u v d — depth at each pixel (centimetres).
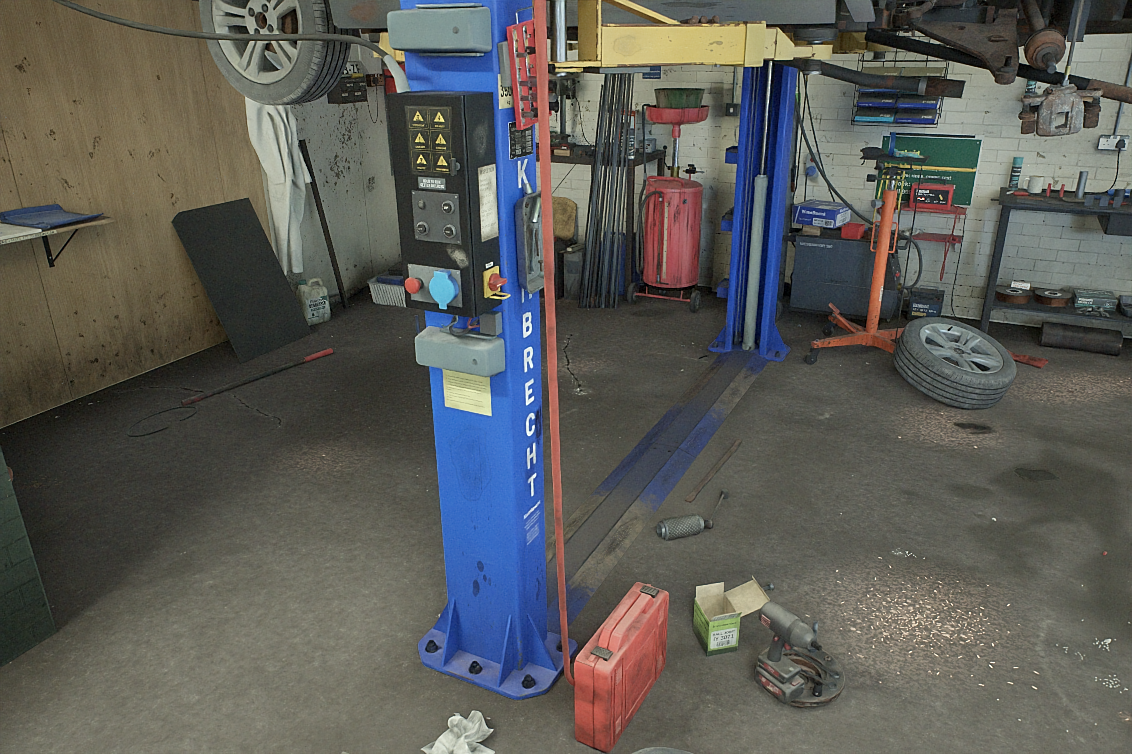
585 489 355.7
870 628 271.1
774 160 472.9
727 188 598.4
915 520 331.2
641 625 228.3
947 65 520.5
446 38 180.4
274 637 268.9
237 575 300.2
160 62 459.2
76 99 420.8
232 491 356.0
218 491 356.1
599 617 277.1
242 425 416.9
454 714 237.8
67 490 357.7
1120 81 484.5
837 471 368.9
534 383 227.6
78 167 427.5
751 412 427.4
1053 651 260.4
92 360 451.8
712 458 381.0
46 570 303.8
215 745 227.9
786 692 233.4
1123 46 478.3
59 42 408.8
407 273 200.6
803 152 577.0
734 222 478.1
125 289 462.5
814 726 232.8
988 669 253.2
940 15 251.3
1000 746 225.8
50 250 421.1
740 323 512.2
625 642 221.8
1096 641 264.6
